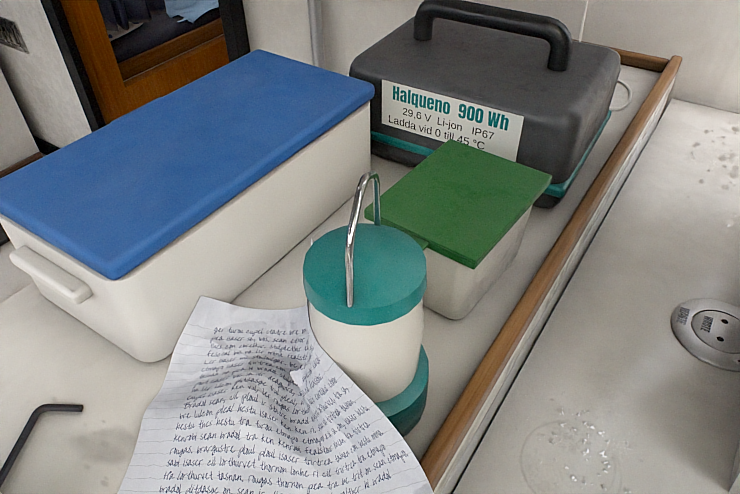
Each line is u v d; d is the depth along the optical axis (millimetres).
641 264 615
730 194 704
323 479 380
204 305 463
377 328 323
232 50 1309
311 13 1121
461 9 582
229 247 463
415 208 452
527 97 531
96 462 392
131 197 424
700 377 509
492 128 551
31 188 433
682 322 549
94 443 402
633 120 672
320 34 1151
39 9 1681
